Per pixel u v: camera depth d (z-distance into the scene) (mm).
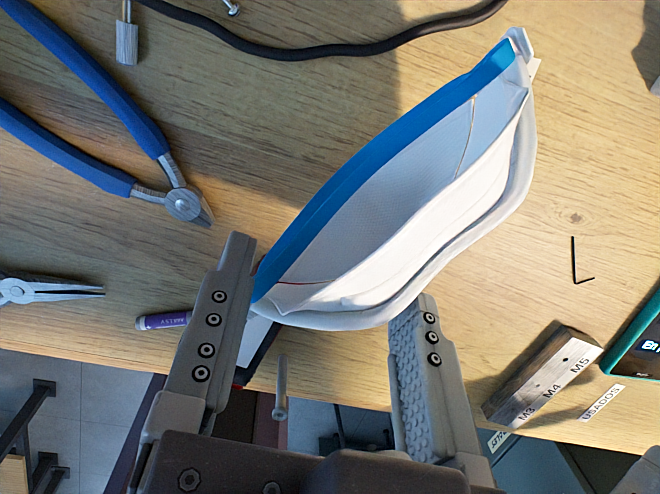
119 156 231
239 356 281
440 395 132
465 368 352
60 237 255
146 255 267
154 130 215
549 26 211
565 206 271
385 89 222
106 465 1778
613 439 432
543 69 223
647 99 236
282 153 237
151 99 216
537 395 354
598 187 265
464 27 205
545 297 314
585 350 327
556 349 327
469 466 115
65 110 215
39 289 263
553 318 327
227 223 259
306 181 247
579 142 247
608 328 338
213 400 99
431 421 125
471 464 116
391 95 224
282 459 87
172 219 254
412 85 222
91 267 269
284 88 218
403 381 153
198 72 210
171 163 226
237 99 219
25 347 302
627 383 381
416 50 213
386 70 217
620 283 312
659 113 241
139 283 279
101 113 218
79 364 1441
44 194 239
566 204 270
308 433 1763
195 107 220
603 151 252
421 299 164
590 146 249
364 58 213
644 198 272
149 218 253
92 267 269
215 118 223
